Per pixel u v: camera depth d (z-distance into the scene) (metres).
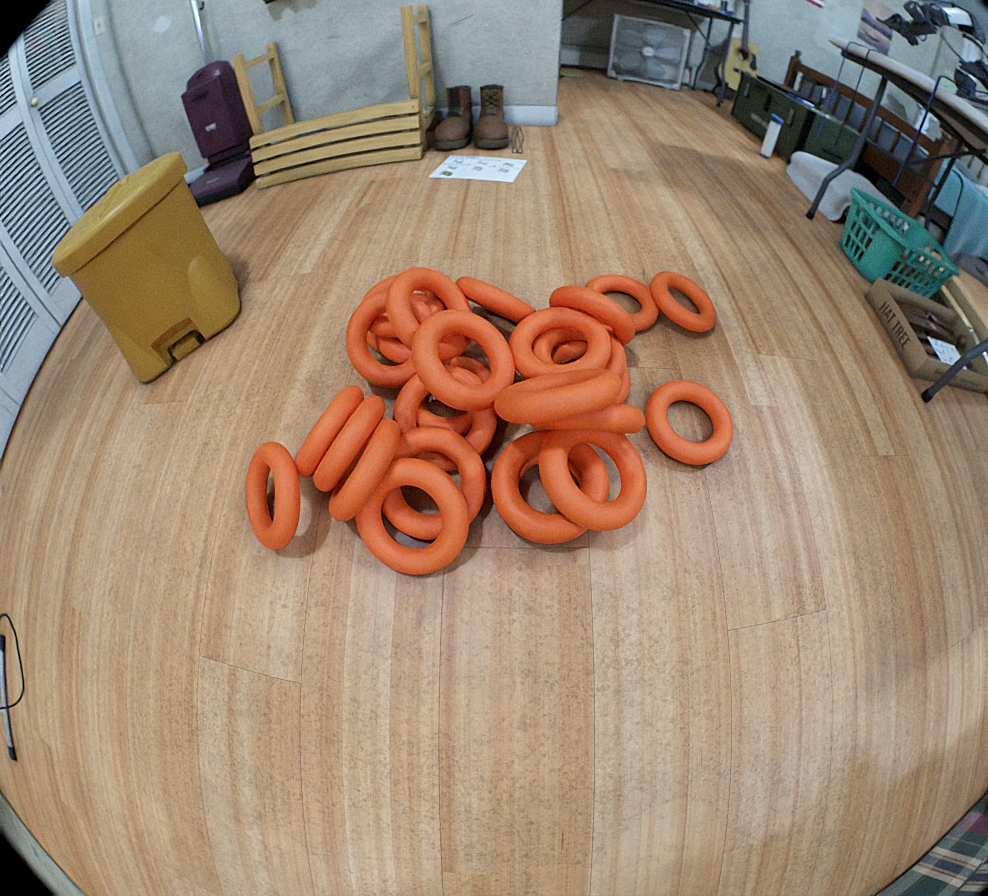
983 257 1.015
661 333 0.704
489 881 0.297
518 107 1.200
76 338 0.774
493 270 0.780
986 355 0.807
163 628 0.429
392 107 0.935
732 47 1.577
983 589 0.425
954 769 0.239
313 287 0.769
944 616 0.420
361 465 0.435
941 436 0.615
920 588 0.456
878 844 0.218
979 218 0.833
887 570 0.481
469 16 0.840
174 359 0.687
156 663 0.399
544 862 0.314
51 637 0.360
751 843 0.297
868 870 0.188
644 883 0.286
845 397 0.651
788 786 0.336
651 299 0.700
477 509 0.509
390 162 1.089
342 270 0.793
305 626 0.459
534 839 0.333
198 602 0.458
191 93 0.731
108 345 0.734
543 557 0.514
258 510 0.501
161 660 0.403
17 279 0.499
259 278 0.800
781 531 0.525
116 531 0.495
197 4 0.414
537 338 0.607
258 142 0.940
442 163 1.062
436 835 0.332
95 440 0.586
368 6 0.743
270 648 0.439
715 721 0.402
